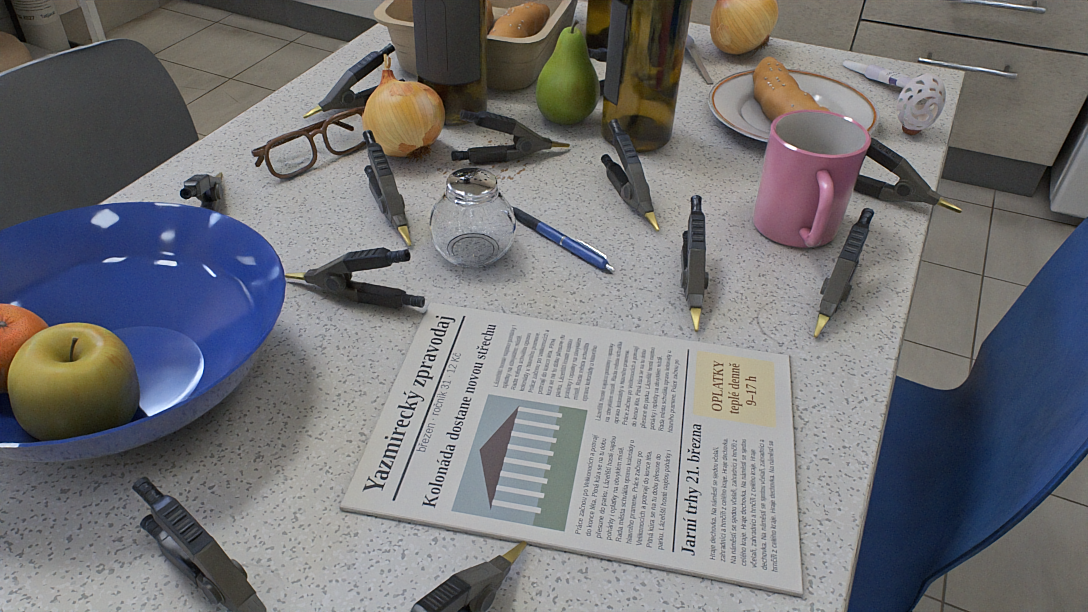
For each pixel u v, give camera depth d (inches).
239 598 19.70
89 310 27.13
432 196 33.61
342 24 112.42
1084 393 28.97
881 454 40.03
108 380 22.63
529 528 21.99
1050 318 34.87
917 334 72.86
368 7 106.20
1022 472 29.61
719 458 23.84
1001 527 26.29
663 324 28.22
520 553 21.33
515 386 25.74
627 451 23.95
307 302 28.70
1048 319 34.99
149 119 41.48
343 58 42.48
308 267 30.11
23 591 20.74
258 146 36.10
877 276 30.33
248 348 25.17
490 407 25.08
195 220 27.48
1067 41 77.33
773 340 27.75
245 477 23.26
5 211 36.28
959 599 54.56
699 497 22.83
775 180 30.39
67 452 20.95
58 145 38.15
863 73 41.83
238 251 26.96
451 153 35.03
